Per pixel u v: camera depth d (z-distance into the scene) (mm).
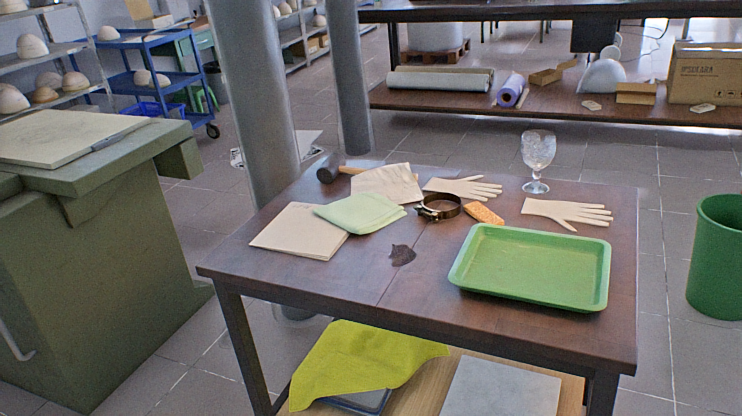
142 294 2014
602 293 958
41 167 1643
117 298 1908
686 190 2831
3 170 1661
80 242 1741
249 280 1158
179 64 4248
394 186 1457
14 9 3073
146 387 1953
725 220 2026
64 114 2077
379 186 1466
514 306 993
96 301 1827
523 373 1539
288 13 5619
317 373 1609
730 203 1992
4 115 3137
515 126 3860
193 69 4979
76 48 3426
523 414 1417
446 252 1170
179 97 4592
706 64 3141
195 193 3375
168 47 4278
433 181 1472
